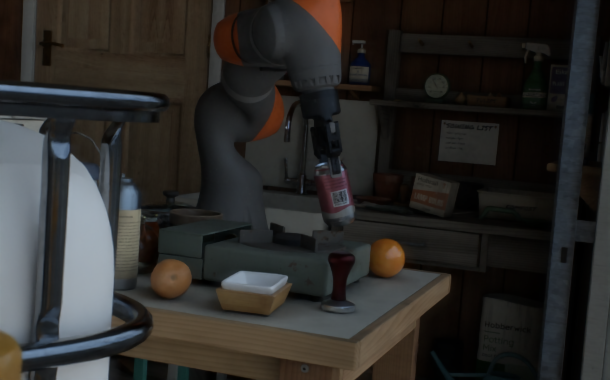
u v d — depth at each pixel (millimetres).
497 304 3076
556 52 3118
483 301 3107
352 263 1499
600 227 2003
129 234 1543
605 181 1994
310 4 1663
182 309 1441
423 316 3382
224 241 1674
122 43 3748
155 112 872
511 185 3165
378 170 3346
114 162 979
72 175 864
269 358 1452
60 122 778
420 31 3316
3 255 784
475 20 3247
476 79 3259
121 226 1535
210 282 1675
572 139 2081
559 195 2099
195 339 1396
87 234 856
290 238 1675
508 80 3220
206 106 2421
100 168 983
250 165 2481
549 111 2983
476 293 3308
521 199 2833
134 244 1554
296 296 1606
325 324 1410
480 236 2744
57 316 806
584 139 2058
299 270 1561
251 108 2321
